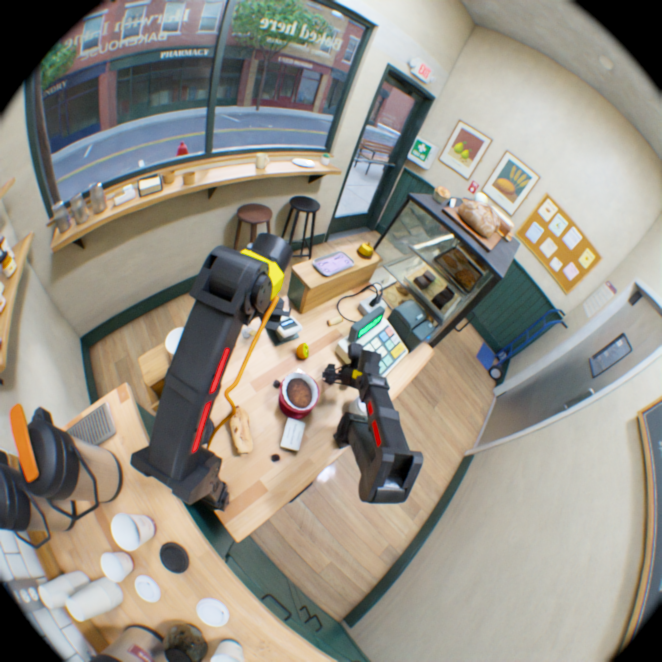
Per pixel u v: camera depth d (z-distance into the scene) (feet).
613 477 1.393
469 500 4.226
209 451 0.901
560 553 1.394
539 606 0.991
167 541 1.293
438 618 1.948
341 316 3.121
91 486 0.925
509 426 5.540
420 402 6.616
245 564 2.017
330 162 6.029
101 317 4.029
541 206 5.282
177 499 1.554
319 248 8.883
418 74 4.183
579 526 1.437
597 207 3.627
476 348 8.926
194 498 0.659
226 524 1.589
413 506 4.936
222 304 0.685
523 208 5.859
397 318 3.133
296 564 3.592
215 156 3.802
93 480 0.883
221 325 0.693
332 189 7.087
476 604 1.757
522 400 5.897
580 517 1.528
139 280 4.448
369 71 3.724
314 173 5.083
